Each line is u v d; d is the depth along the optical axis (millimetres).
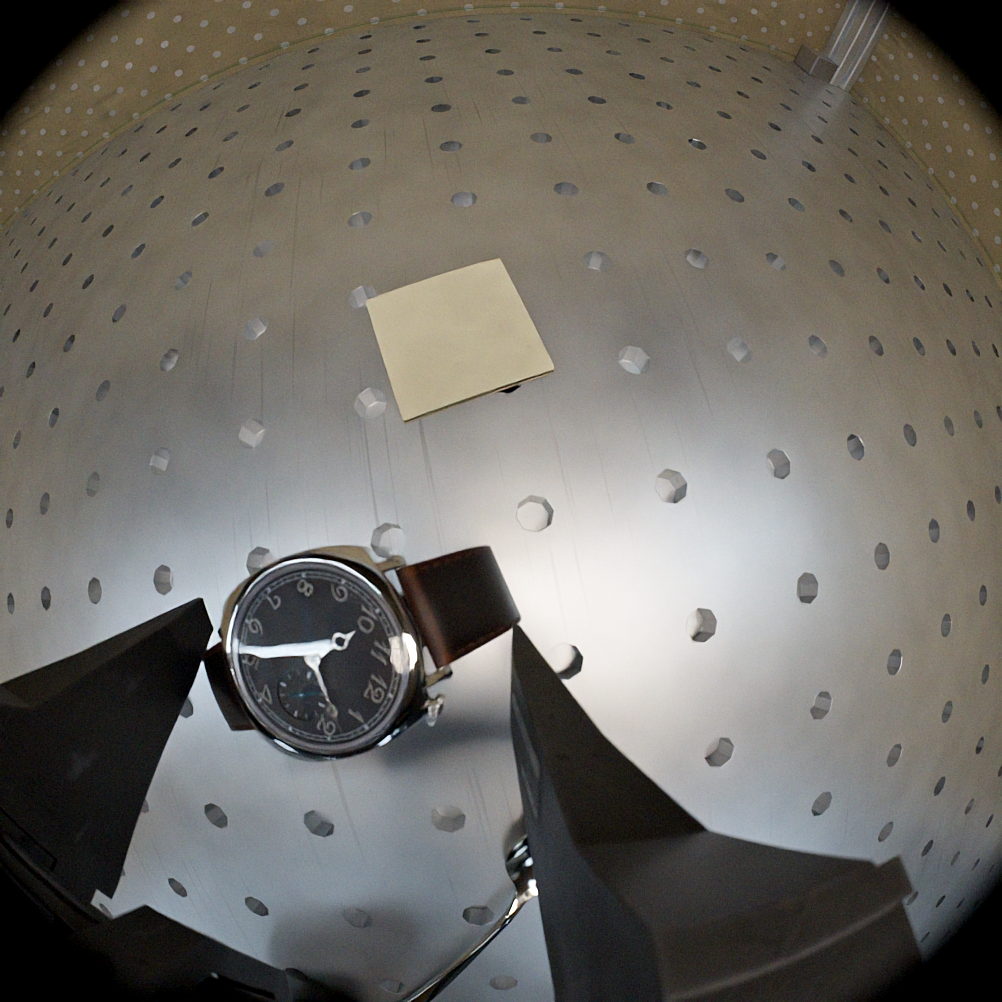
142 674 69
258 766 133
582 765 53
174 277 178
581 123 201
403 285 173
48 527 150
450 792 134
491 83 212
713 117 212
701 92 221
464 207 183
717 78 231
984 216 183
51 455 157
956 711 133
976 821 111
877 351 179
